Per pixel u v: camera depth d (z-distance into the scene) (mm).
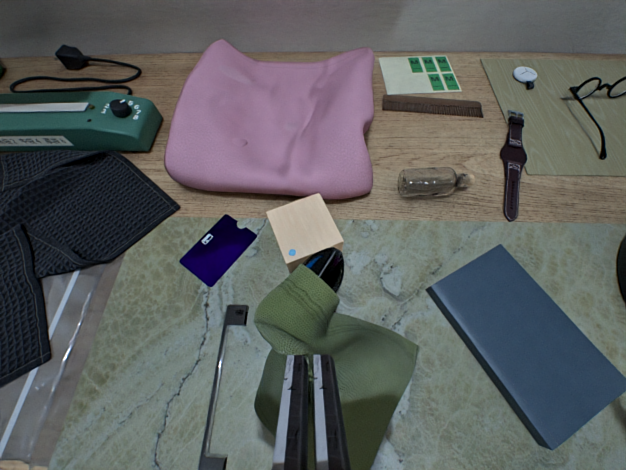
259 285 324
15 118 388
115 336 301
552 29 491
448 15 478
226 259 339
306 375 101
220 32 514
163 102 479
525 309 284
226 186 353
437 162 404
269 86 473
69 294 324
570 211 362
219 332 301
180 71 520
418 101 460
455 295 293
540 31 494
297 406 84
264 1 467
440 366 281
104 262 342
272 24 500
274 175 342
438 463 245
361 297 315
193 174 347
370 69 408
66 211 376
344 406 149
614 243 338
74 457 252
